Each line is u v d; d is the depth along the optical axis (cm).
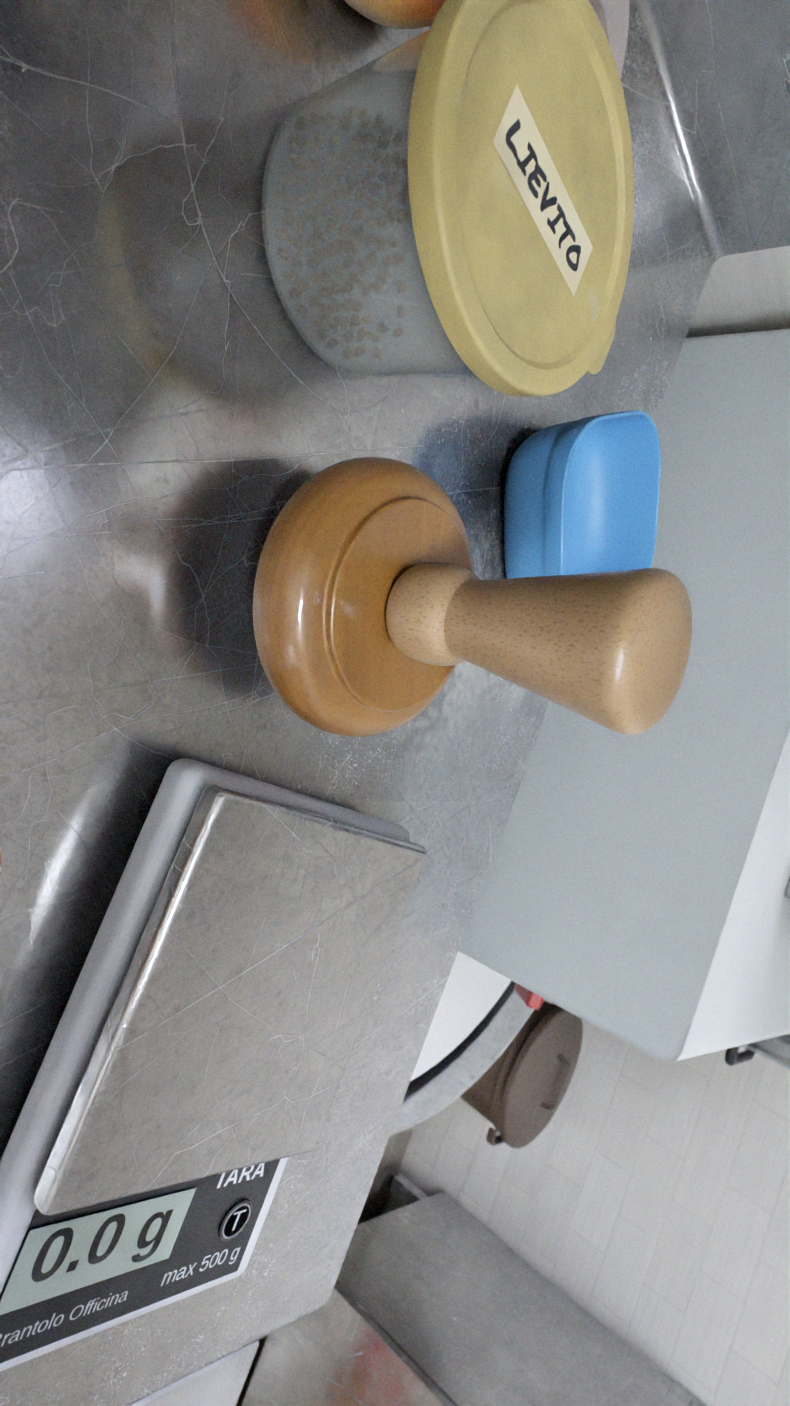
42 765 22.1
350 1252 167.7
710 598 46.1
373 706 25.3
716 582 46.2
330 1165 38.1
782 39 34.9
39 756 22.0
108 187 19.9
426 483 25.5
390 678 25.6
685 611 20.0
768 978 53.4
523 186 20.5
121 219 20.4
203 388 23.3
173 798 23.4
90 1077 22.1
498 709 40.5
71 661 22.1
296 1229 37.1
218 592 25.4
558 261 22.4
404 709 26.6
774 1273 164.2
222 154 22.1
